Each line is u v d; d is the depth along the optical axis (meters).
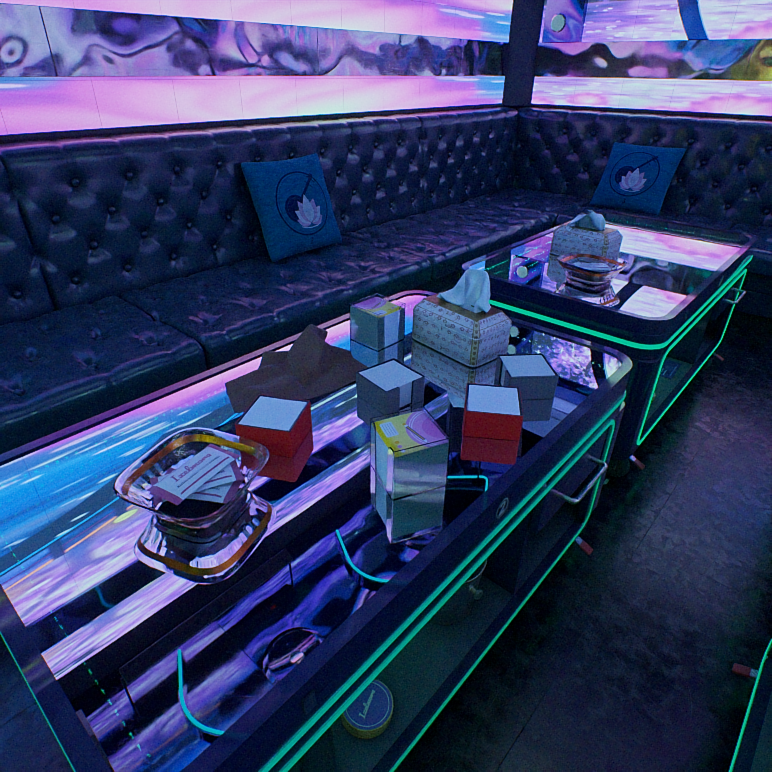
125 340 1.685
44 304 1.897
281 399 0.970
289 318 1.911
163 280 2.198
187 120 2.243
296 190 2.400
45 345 1.654
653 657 1.233
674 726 1.102
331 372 1.154
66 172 1.844
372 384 1.020
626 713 1.124
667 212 3.303
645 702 1.144
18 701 1.133
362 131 2.778
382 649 0.686
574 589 1.394
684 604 1.357
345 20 2.651
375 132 2.854
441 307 1.220
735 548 1.519
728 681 1.185
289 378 1.103
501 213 3.253
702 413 2.122
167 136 2.097
